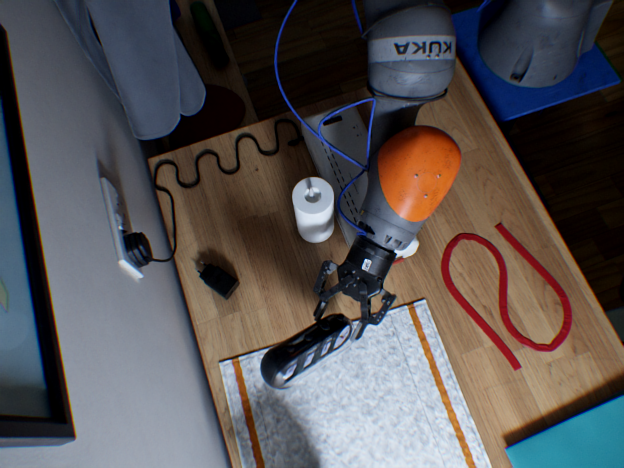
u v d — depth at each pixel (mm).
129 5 901
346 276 892
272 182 1121
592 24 1189
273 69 2134
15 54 623
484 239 1053
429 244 1055
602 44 2110
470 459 904
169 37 1025
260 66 2143
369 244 854
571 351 966
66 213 612
